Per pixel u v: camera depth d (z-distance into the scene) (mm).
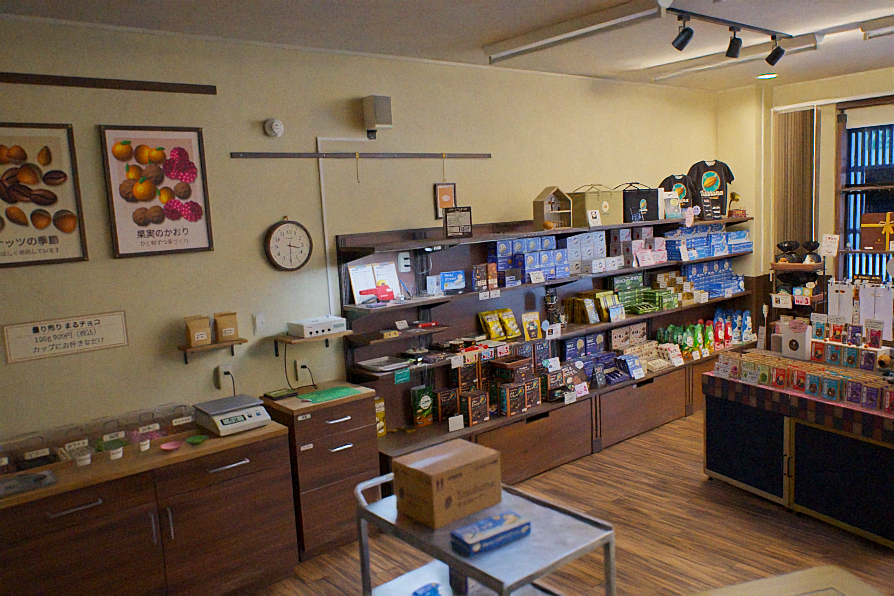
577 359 5466
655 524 4024
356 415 3893
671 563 3589
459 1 3272
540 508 2427
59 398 3325
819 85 6256
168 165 3549
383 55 4298
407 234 4494
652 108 6037
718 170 6355
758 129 6444
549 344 5219
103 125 3340
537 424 4794
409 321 4551
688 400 5937
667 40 4343
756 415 4185
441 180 4661
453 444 2580
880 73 5881
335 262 4203
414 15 3467
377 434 4344
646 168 6042
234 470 3364
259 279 3910
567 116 5379
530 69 5047
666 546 3765
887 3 3737
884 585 3288
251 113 3816
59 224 3262
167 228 3567
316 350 4164
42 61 3187
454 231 4380
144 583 3135
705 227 6292
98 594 3017
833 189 6276
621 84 5756
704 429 4555
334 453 3822
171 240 3583
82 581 2973
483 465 2431
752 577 3418
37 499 2846
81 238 3315
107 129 3353
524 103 5086
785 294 6185
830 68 5713
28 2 2943
